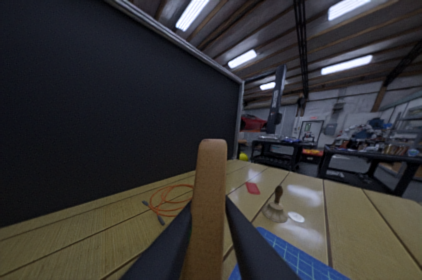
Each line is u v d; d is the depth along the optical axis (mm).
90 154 407
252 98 7868
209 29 3566
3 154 292
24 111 300
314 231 325
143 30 439
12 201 316
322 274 225
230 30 3613
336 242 294
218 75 768
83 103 370
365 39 3272
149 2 2564
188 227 72
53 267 228
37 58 298
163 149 600
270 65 4797
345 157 3714
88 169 411
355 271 233
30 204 338
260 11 2999
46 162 343
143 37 443
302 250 272
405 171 1076
